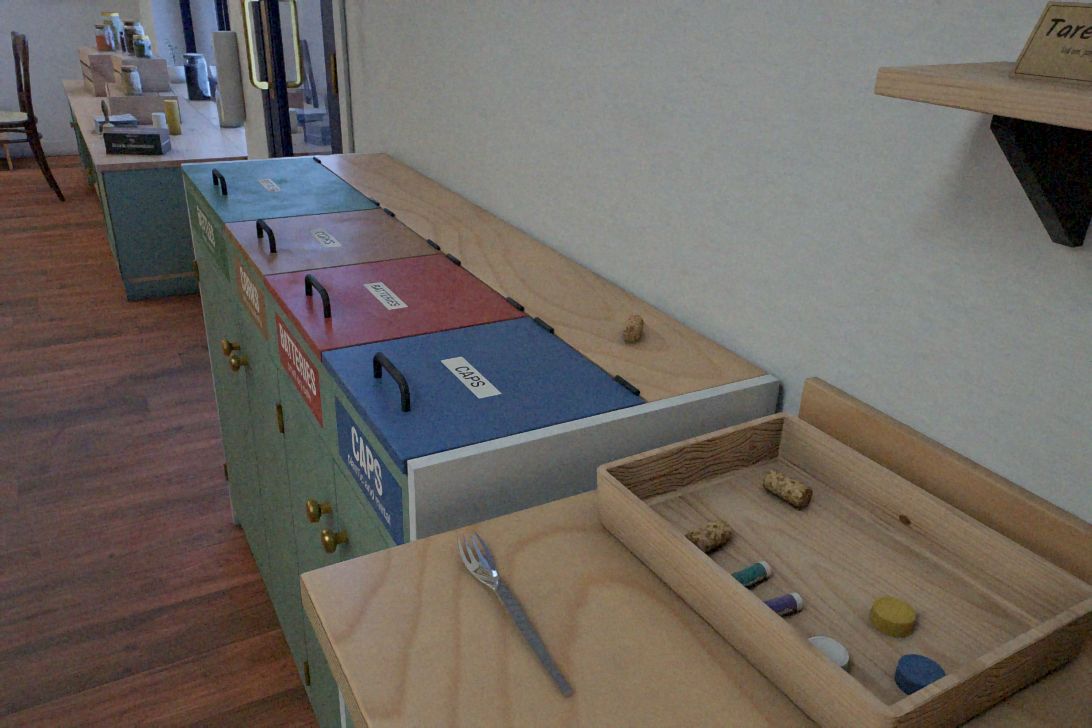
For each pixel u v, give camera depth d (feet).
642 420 3.091
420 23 5.965
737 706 2.089
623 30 3.945
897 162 2.792
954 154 2.614
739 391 3.280
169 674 6.028
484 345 3.559
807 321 3.260
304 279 4.193
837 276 3.093
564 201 4.684
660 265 4.016
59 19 19.094
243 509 6.798
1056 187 2.174
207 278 6.175
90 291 12.484
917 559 2.588
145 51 14.006
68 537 7.364
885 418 2.961
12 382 9.869
